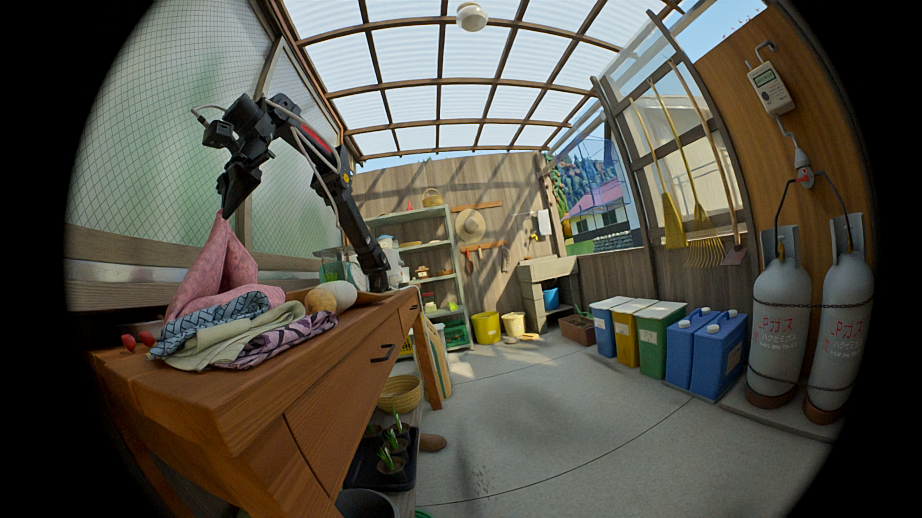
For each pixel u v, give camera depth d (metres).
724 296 0.932
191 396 0.054
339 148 0.568
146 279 0.158
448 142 2.957
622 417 0.888
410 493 0.488
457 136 2.835
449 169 2.929
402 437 0.725
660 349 1.060
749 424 0.388
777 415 0.282
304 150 0.419
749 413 0.423
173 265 0.234
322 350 0.186
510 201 3.005
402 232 2.807
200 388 0.065
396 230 2.799
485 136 2.897
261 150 0.301
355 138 2.473
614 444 0.732
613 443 0.740
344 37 1.093
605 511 0.417
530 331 2.721
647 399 0.941
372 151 2.868
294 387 0.128
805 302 0.298
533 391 1.397
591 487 0.549
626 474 0.544
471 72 1.724
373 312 0.380
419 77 1.707
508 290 2.930
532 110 2.291
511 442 0.944
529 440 0.932
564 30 1.176
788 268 0.394
